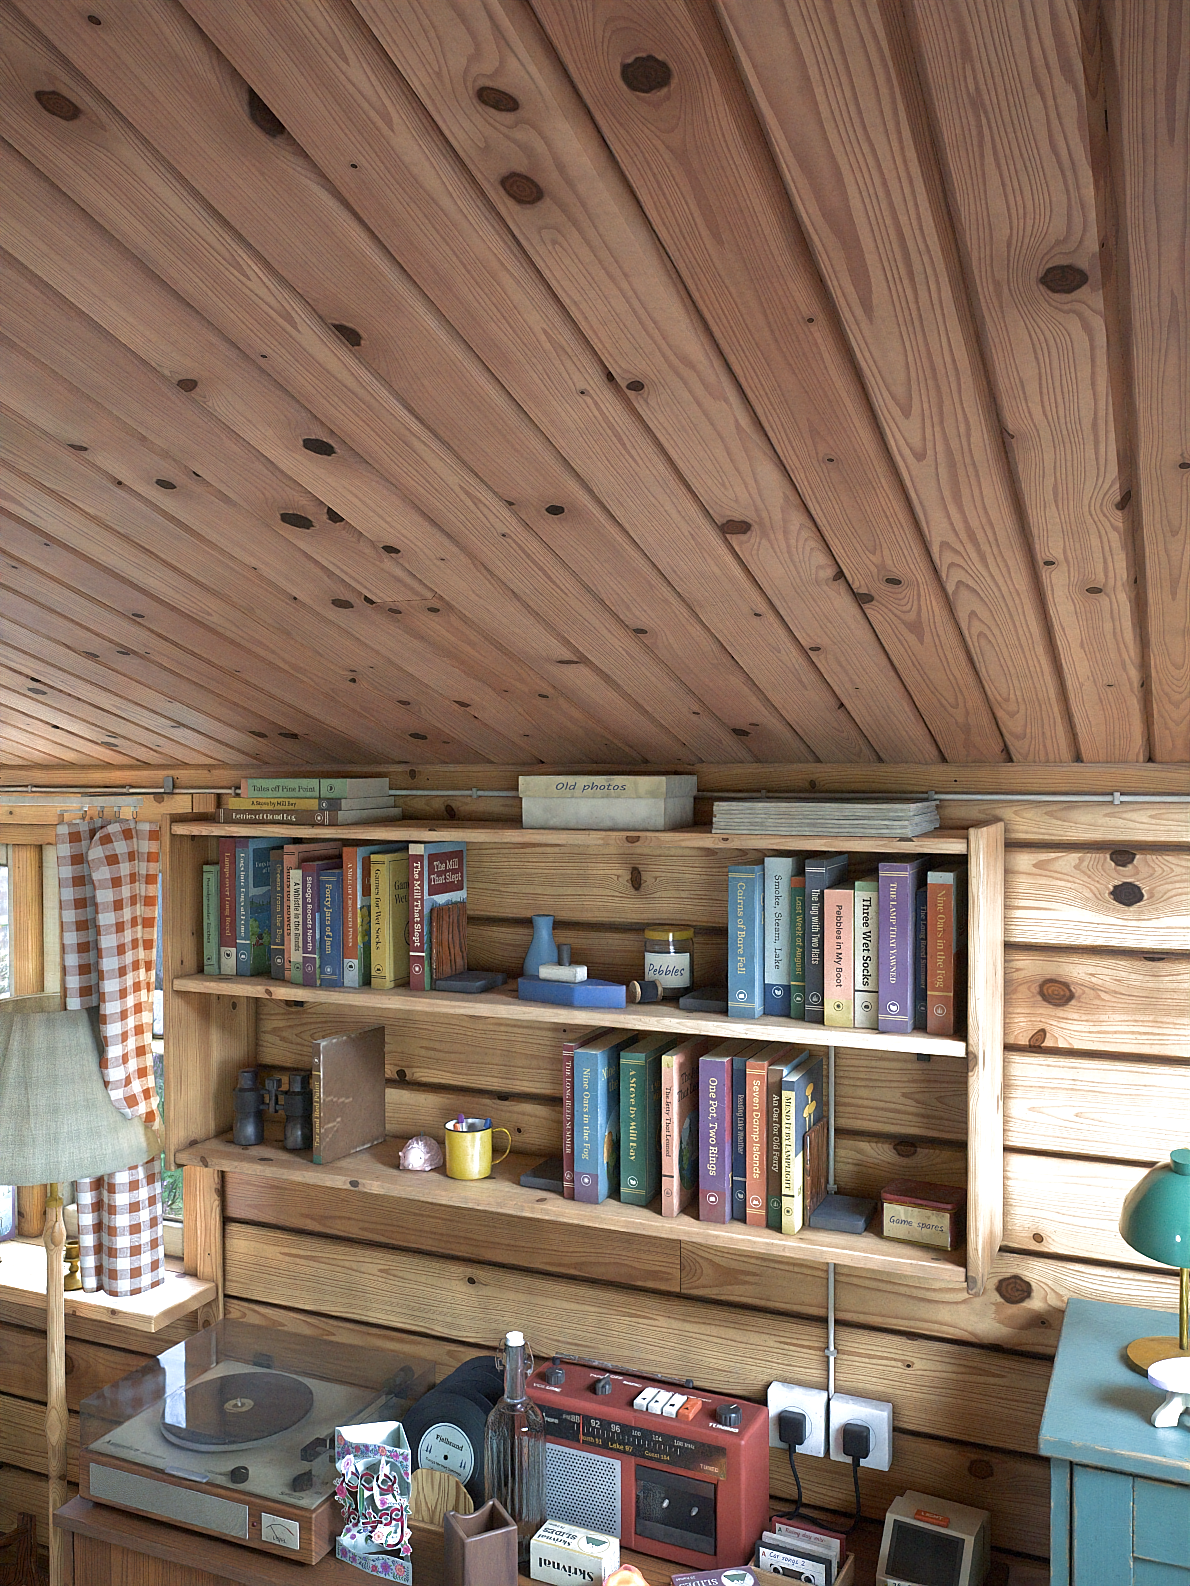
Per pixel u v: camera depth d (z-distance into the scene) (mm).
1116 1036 1754
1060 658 1403
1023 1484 1816
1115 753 1694
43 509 1318
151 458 1180
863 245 794
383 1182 1973
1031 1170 1802
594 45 669
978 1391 1837
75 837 2125
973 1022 1617
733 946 1782
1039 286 813
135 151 787
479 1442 1901
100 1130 2093
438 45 680
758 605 1353
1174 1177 1458
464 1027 2152
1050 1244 1795
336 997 1996
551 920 2016
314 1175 2020
